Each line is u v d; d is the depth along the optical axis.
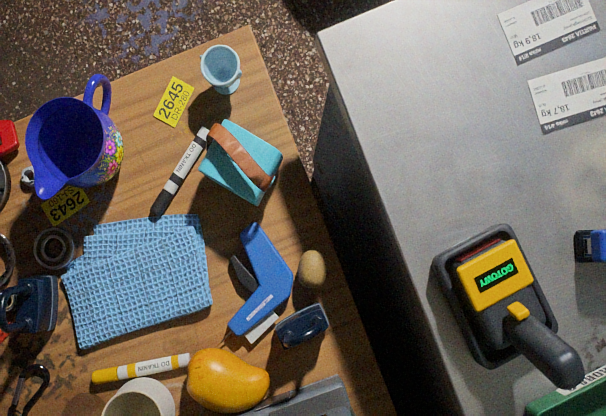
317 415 0.669
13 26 1.621
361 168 0.767
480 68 0.658
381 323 1.252
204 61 0.764
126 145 0.817
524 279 0.587
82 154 0.812
